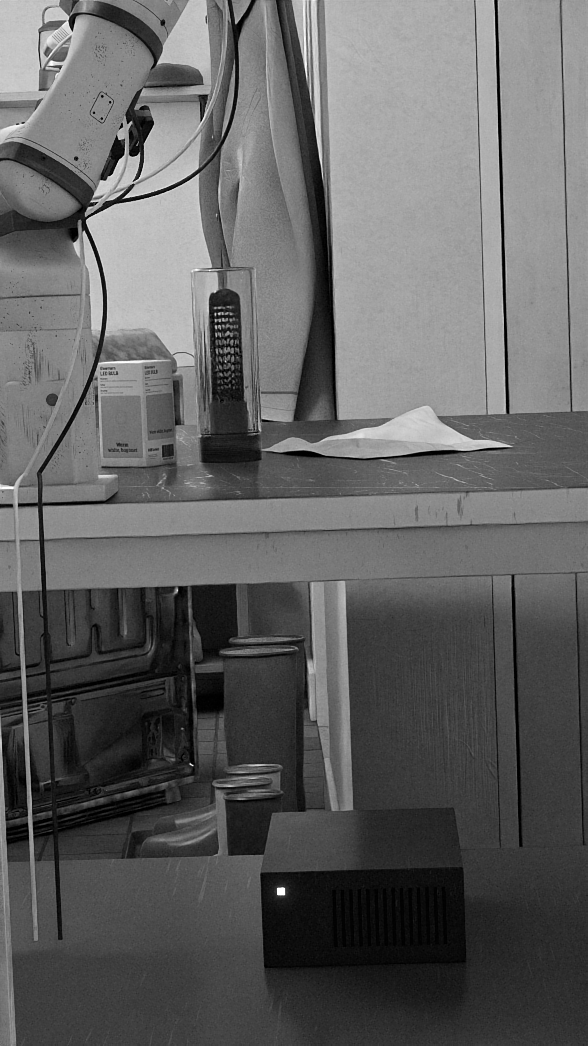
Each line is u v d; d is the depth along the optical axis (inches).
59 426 87.32
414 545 86.76
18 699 184.27
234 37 91.77
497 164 141.89
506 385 149.56
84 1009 108.65
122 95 87.55
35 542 87.17
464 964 113.58
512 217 142.34
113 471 102.63
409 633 144.23
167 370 105.47
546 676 144.83
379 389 142.89
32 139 85.97
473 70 141.34
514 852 135.59
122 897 128.70
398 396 142.95
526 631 144.56
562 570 86.67
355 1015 106.23
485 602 144.15
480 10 141.08
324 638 228.77
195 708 197.28
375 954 114.01
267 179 144.43
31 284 86.89
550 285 142.75
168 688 195.65
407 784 145.04
